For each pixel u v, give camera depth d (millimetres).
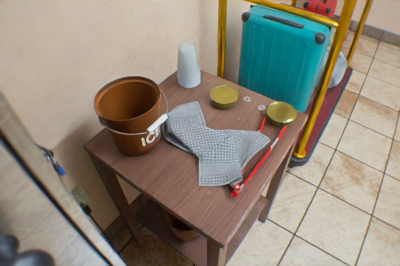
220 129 836
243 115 873
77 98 842
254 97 930
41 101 738
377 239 1308
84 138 939
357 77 2230
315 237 1341
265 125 842
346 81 1806
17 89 663
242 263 1274
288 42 1196
